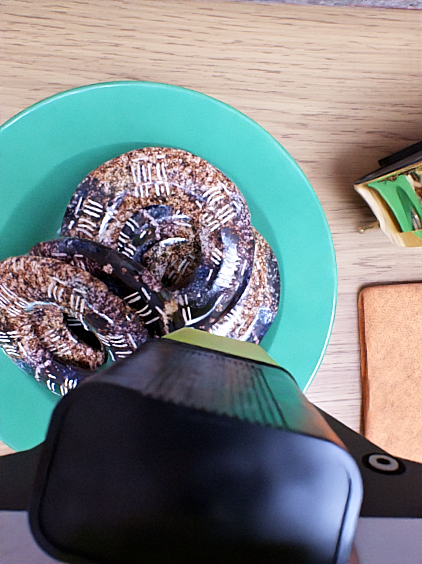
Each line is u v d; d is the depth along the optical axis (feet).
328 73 0.884
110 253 0.583
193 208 0.675
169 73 0.842
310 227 0.795
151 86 0.726
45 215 0.805
